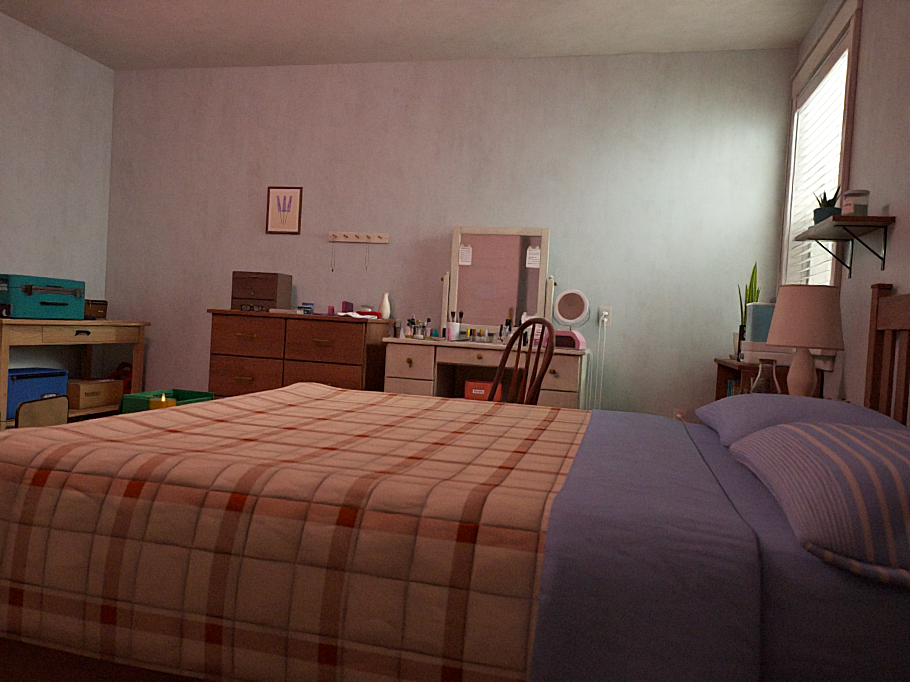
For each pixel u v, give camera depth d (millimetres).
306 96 4403
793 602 924
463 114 4160
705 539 964
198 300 4603
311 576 1042
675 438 1913
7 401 3630
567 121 4012
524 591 968
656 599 921
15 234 4065
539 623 930
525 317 3986
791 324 2497
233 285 4202
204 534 1099
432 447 1559
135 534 1124
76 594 1134
